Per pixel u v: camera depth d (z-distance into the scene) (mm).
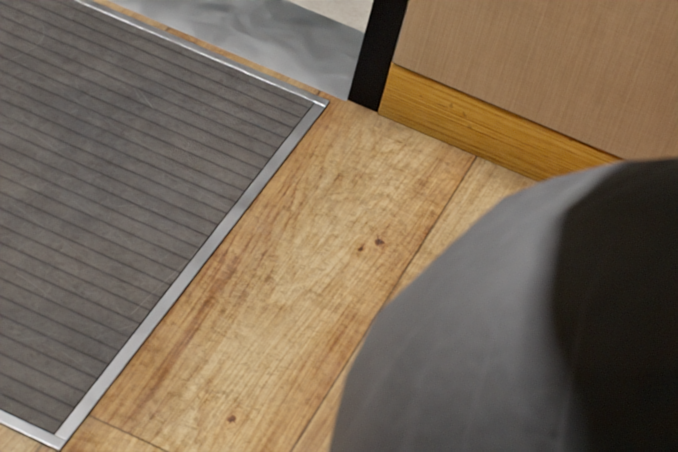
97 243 1744
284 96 1966
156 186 1820
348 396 52
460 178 1929
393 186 1898
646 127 1858
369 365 51
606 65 1836
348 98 1987
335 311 1745
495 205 53
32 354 1624
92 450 1563
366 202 1871
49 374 1611
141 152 1853
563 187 52
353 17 2105
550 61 1858
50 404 1586
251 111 1936
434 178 1921
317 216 1840
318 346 1707
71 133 1853
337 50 2046
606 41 1821
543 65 1864
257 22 2055
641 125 1859
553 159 1926
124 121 1883
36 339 1638
